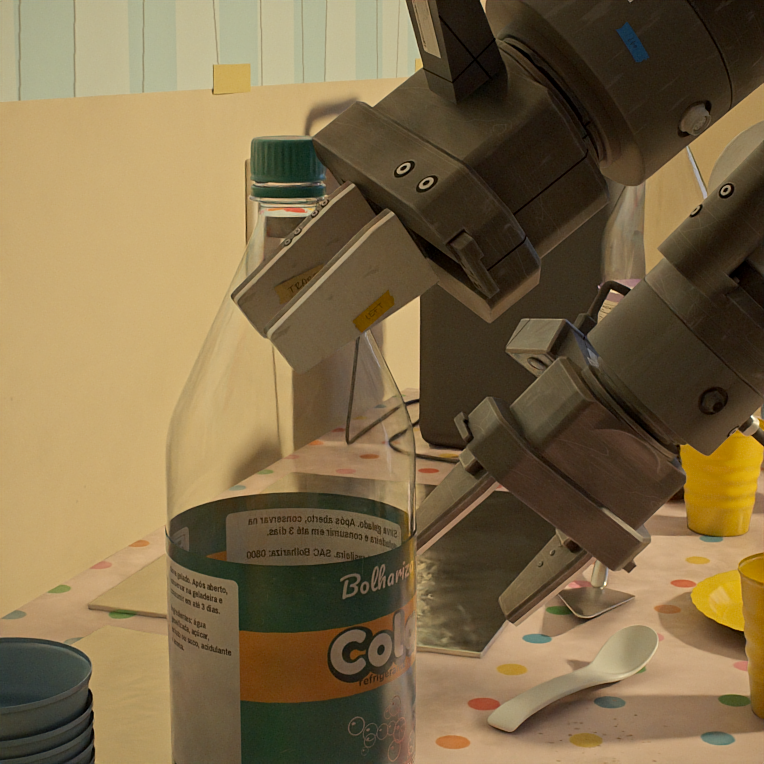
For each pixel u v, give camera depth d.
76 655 0.613
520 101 0.552
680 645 1.018
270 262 0.590
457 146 0.553
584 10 0.553
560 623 1.057
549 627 1.050
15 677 0.625
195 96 1.311
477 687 0.952
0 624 1.051
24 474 1.118
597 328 0.829
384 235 0.562
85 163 1.162
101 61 1.170
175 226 1.296
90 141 1.166
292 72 1.481
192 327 1.336
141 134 1.234
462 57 0.559
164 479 1.310
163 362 1.294
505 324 1.462
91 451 1.200
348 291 0.565
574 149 0.554
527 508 1.304
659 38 0.553
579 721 0.904
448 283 0.578
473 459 0.828
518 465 0.810
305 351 0.567
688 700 0.933
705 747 0.871
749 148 0.817
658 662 0.991
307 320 0.563
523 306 1.455
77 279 1.164
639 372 0.797
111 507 1.234
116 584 1.130
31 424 1.122
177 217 1.298
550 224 0.561
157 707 0.913
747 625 0.903
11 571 1.112
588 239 1.428
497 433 0.813
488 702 0.930
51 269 1.131
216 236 1.365
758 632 0.892
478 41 0.559
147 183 1.249
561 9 0.555
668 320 0.795
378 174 0.562
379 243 0.563
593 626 1.052
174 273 1.300
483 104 0.564
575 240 1.431
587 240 1.429
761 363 0.791
